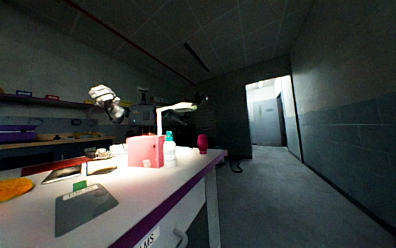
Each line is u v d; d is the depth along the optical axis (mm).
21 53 1360
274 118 4292
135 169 345
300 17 1681
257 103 4646
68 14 1456
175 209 226
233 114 3140
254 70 2886
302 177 1736
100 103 486
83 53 1873
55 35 1616
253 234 875
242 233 888
